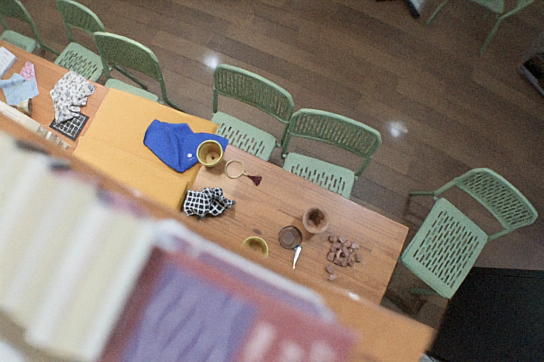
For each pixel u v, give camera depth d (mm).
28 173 260
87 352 232
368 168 2091
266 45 2311
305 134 1545
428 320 1853
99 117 1362
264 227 1256
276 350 259
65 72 1423
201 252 319
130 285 271
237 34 2334
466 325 1576
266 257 424
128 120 1358
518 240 1972
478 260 1943
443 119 2184
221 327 264
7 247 243
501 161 2113
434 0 2460
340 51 2306
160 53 2293
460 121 2183
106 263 245
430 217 1567
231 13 2384
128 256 251
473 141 2147
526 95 2253
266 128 2152
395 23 2383
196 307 268
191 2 2413
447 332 1710
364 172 2084
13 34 1841
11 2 1627
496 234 1512
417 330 399
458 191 2057
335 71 2263
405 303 1881
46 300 230
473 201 2040
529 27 2432
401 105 2205
